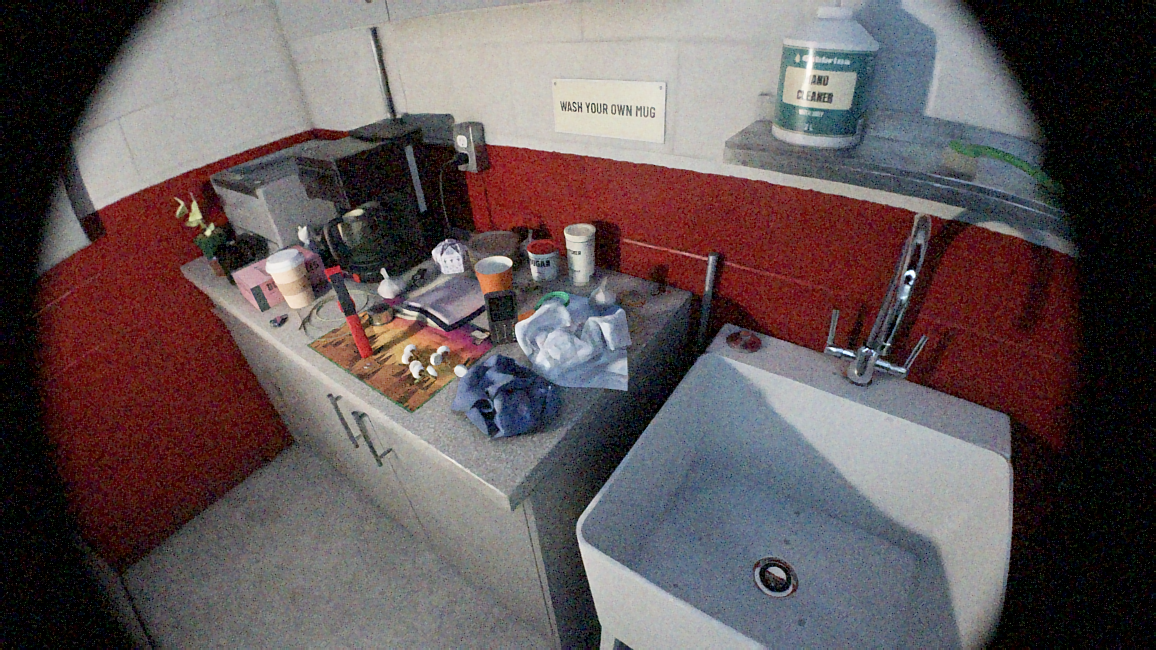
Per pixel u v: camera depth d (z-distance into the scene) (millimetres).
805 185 754
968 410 733
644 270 1058
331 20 793
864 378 793
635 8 758
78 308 1158
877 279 759
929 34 532
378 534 1574
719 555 891
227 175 1281
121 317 1275
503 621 1318
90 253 1148
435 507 1051
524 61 948
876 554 850
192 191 1342
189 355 1487
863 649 714
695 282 993
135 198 1212
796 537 902
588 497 886
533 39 907
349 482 1762
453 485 877
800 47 540
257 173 1368
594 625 1288
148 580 1422
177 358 1456
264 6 1309
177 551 1526
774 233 832
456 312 980
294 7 835
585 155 988
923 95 580
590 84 886
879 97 618
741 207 844
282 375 1343
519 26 908
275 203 1159
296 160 1041
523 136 1060
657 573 874
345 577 1449
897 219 691
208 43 1222
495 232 1166
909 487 783
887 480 806
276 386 1294
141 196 1224
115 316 1259
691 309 1037
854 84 535
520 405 705
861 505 866
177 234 1346
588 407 753
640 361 879
